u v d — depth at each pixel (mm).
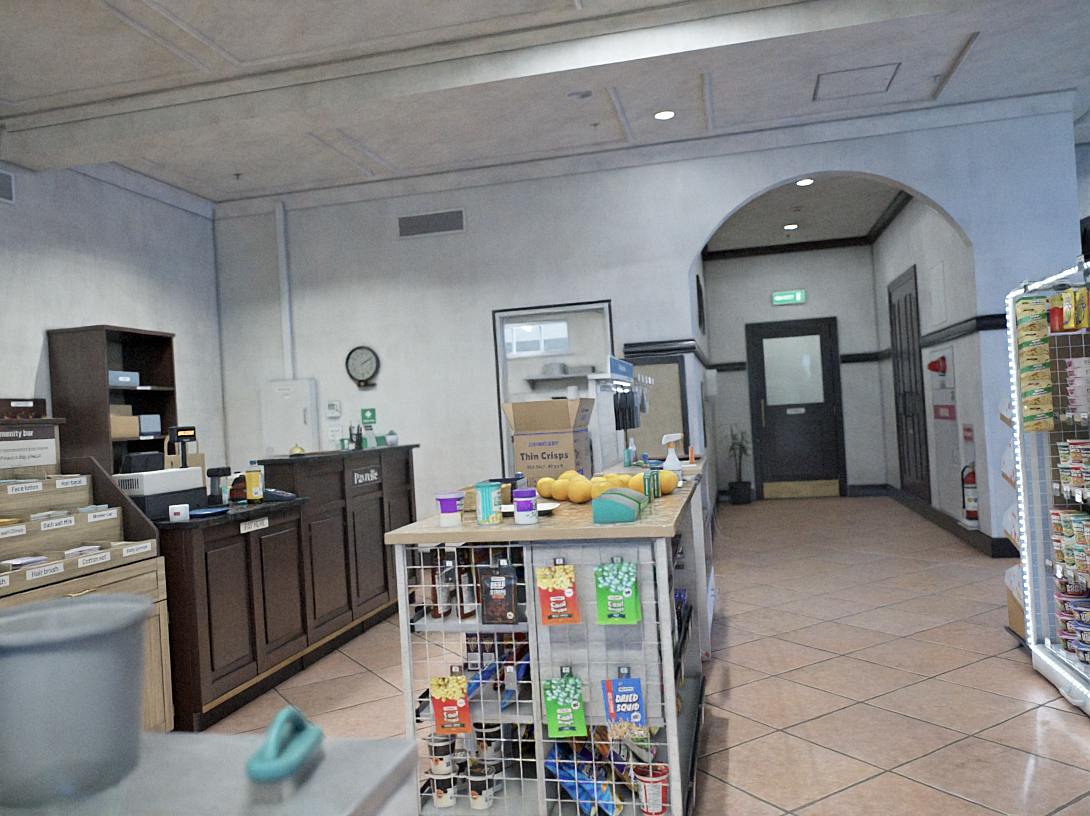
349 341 7073
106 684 997
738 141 6312
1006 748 2789
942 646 3952
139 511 3273
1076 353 3518
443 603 2344
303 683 3986
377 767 1013
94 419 5420
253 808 923
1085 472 3182
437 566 2264
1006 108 5907
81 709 976
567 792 2371
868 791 2545
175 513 3387
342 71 4653
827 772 2692
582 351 10885
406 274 6955
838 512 8820
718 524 8477
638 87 5260
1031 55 5135
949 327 6718
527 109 5519
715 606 4824
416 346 6938
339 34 4309
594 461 4043
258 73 4716
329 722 3433
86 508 3150
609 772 2380
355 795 940
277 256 7221
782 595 5194
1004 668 3588
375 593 5007
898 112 6000
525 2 4096
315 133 5724
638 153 6476
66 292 5680
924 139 6054
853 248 10132
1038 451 3553
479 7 4117
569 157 6542
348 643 4676
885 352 9553
